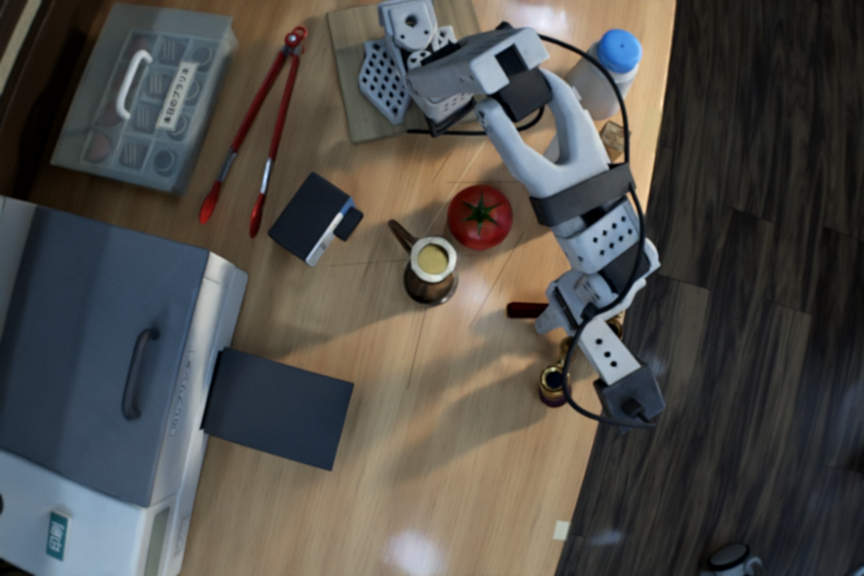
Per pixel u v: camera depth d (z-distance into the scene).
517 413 0.612
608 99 0.591
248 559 0.599
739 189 1.500
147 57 0.579
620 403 0.478
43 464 0.457
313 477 0.607
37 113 0.603
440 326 0.620
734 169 1.505
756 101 1.522
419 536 0.602
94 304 0.468
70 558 0.457
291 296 0.622
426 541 0.601
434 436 0.611
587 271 0.436
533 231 0.628
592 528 1.428
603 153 0.471
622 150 0.584
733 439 1.445
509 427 0.611
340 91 0.641
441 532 0.602
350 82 0.631
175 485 0.525
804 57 1.537
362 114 0.628
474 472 0.607
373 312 0.621
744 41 1.539
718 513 1.428
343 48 0.634
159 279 0.470
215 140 0.637
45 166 0.635
